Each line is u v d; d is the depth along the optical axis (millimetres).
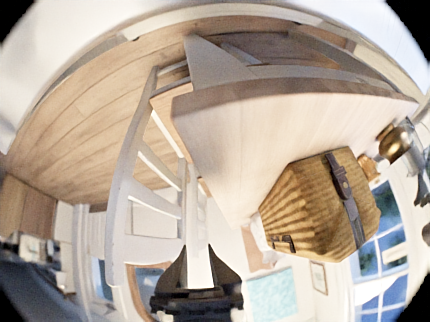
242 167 154
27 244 671
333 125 109
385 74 209
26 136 499
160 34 436
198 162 130
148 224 1711
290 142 127
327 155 153
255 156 139
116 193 221
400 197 289
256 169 165
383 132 133
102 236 1704
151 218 1748
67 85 448
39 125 524
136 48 465
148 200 332
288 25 408
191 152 116
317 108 88
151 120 919
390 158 123
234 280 96
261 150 131
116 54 451
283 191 188
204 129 96
